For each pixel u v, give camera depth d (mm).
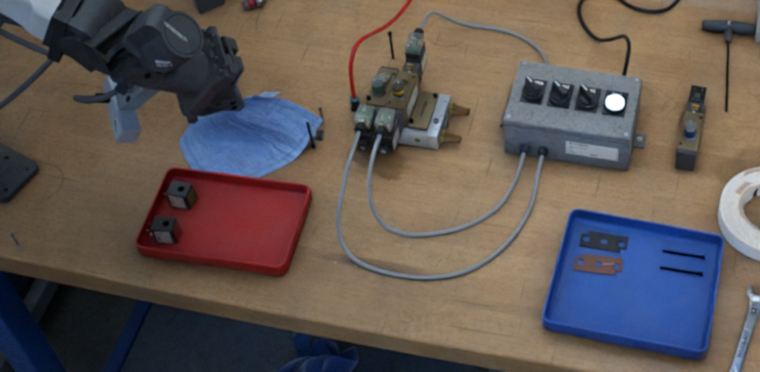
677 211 1506
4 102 1295
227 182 1511
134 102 1366
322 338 2094
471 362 1377
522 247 1461
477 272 1433
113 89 1316
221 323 2151
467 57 1693
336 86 1647
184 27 1290
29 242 1443
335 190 1517
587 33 1728
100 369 2252
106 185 1512
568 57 1697
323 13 1752
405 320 1382
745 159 1569
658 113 1624
